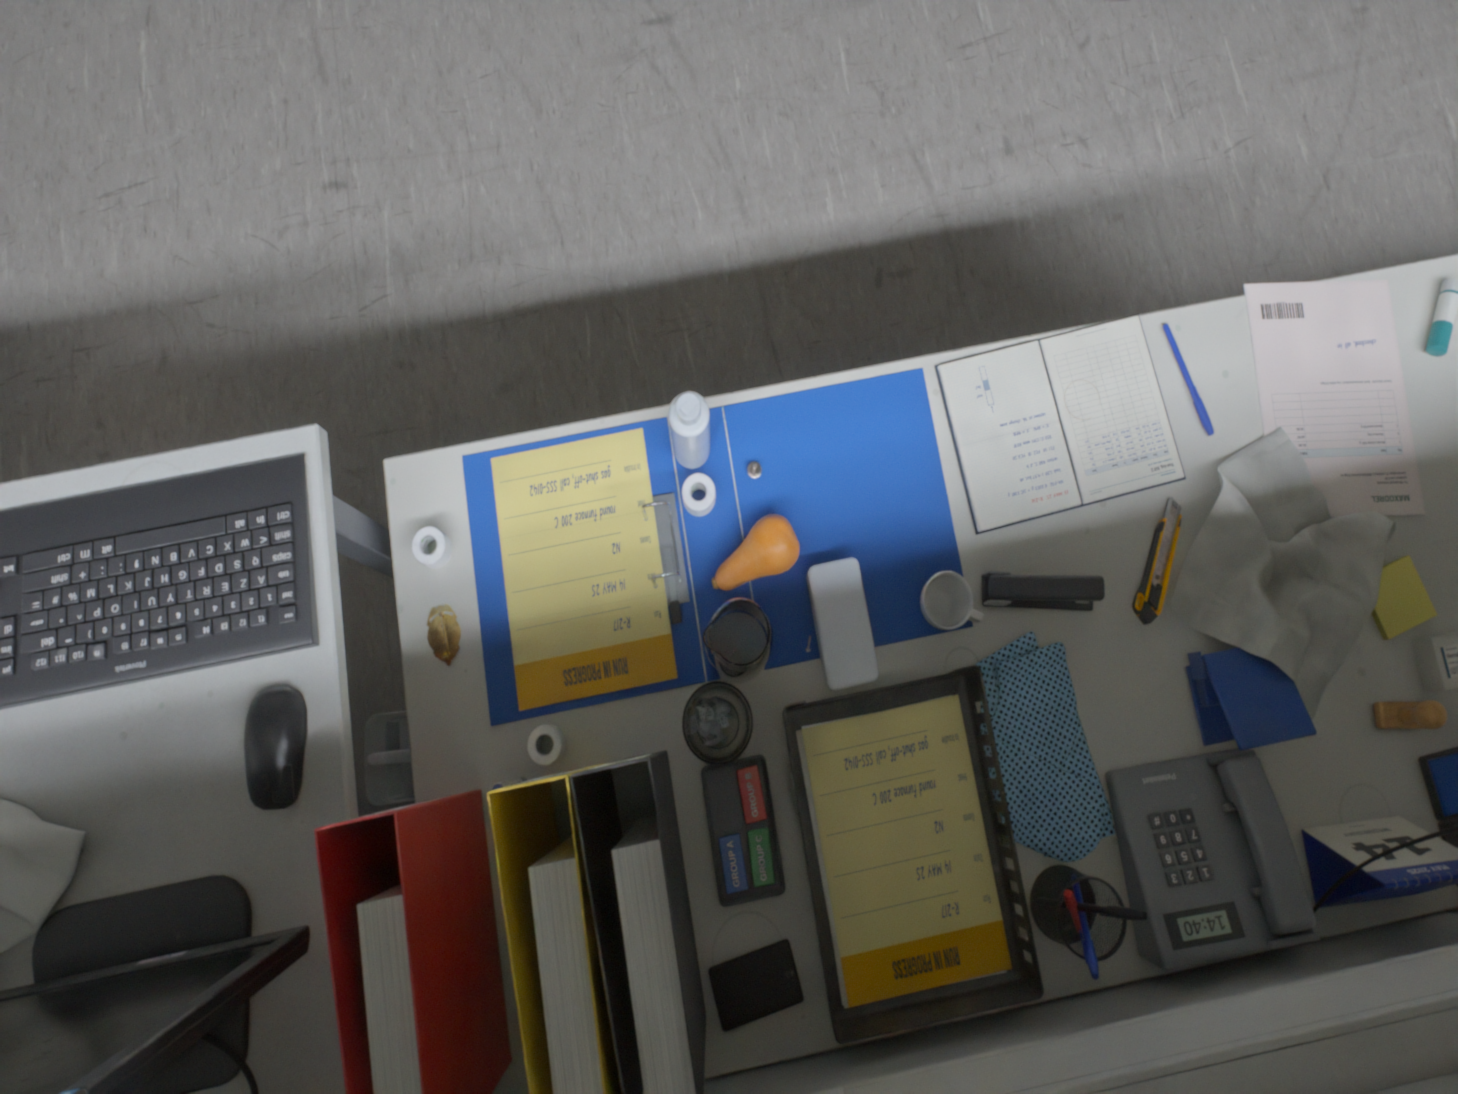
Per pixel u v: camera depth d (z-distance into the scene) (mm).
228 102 2133
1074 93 2172
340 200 2097
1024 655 1189
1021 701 1190
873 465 1246
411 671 1192
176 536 1036
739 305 2070
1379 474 1256
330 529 1075
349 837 923
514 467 1235
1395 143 2164
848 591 1180
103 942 970
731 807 1167
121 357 2026
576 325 2056
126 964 898
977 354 1277
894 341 2061
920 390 1265
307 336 2041
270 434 1078
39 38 2153
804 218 2108
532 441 1246
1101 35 2199
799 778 1174
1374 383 1278
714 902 1151
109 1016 742
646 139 2135
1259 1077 786
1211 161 2148
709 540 1225
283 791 989
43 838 972
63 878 985
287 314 2049
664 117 2145
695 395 1106
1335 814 1181
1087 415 1258
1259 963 1131
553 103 2146
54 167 2099
